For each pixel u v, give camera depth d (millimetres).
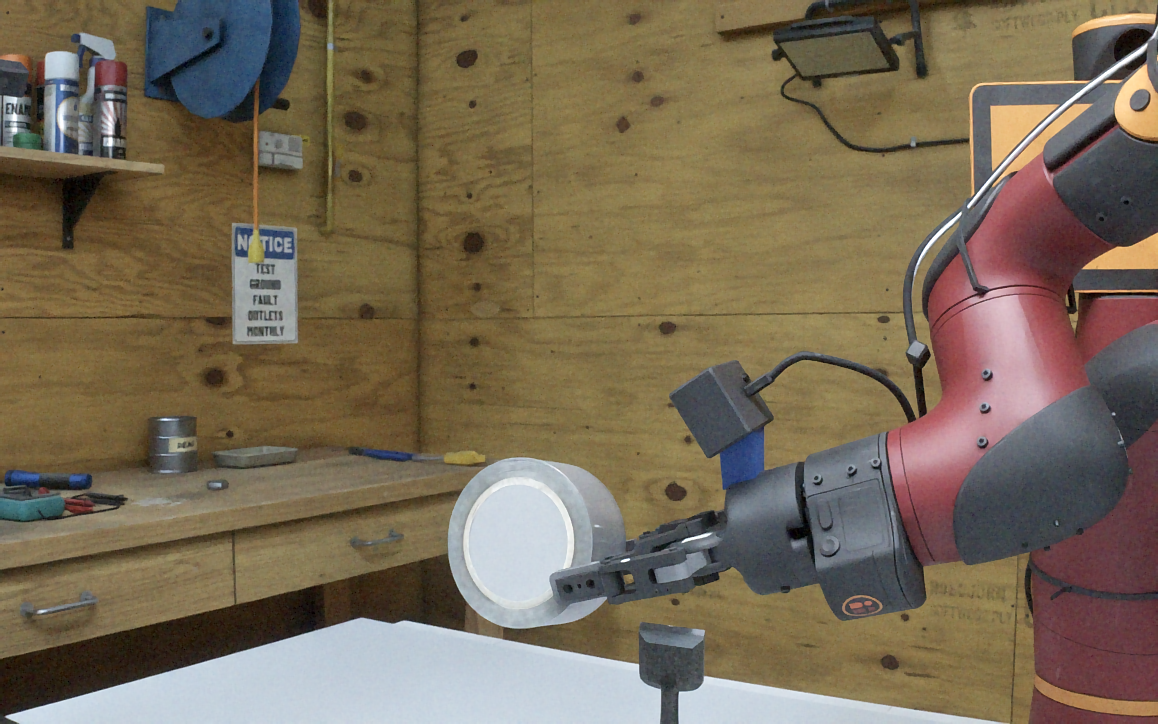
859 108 2343
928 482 607
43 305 2143
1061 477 577
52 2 2134
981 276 641
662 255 2633
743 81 2496
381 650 1317
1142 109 554
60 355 2178
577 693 1156
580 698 1139
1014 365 609
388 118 2963
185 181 2426
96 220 2241
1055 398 593
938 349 661
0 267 2064
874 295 2341
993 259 639
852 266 2367
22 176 2097
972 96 831
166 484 2064
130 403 2318
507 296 2899
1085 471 575
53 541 1519
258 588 1870
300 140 2659
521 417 2884
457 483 2261
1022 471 583
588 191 2745
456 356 3002
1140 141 559
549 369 2829
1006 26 2156
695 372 2593
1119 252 809
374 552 2105
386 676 1214
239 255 2557
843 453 649
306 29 2711
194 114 2440
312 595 2757
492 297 2927
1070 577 796
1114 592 776
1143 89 554
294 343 2704
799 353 679
